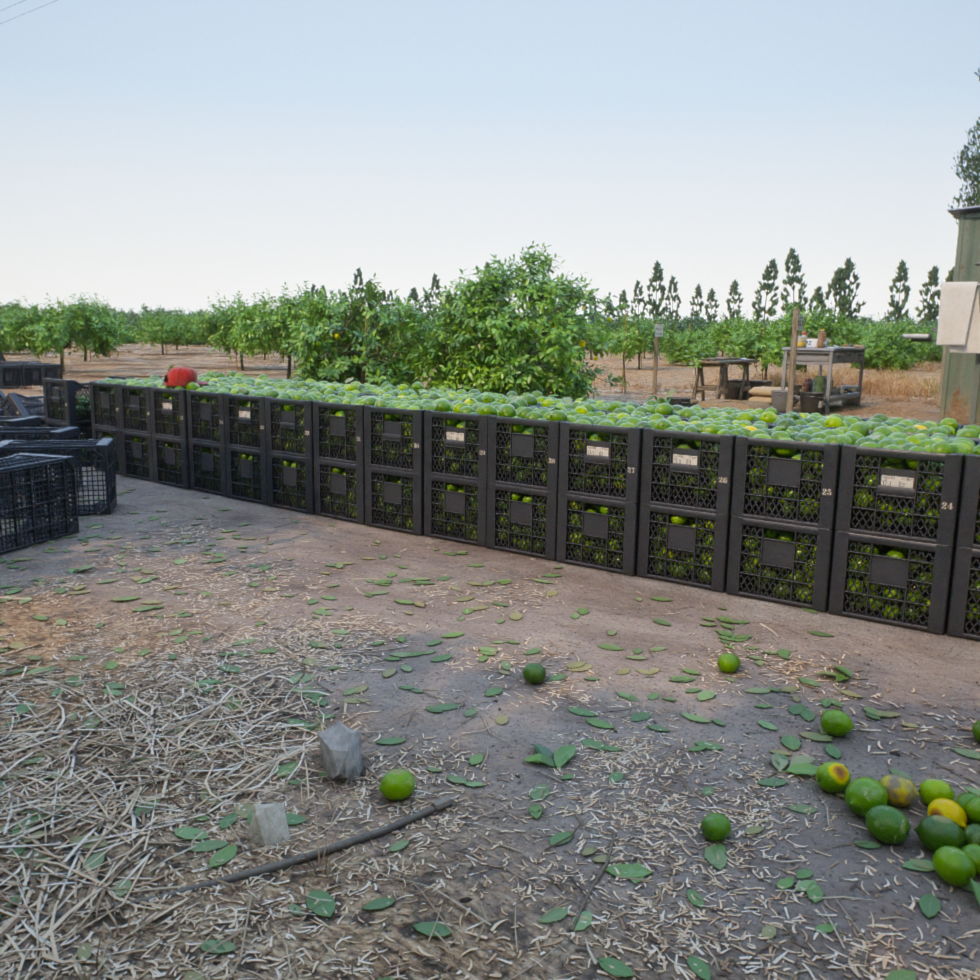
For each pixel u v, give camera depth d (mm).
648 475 3376
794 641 2754
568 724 2141
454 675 2436
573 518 3596
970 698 2341
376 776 1874
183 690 2281
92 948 1344
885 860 1602
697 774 1909
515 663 2536
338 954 1332
